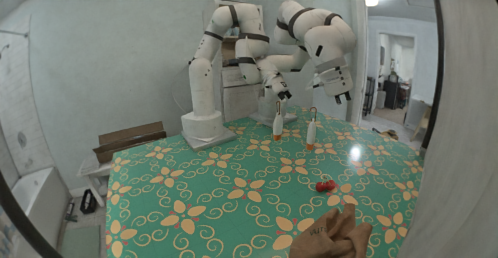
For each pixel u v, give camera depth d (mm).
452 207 77
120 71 1330
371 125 2968
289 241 263
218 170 476
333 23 318
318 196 359
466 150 80
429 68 1967
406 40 3748
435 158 257
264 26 1556
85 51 1062
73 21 862
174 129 1816
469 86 89
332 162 476
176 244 260
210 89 583
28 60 653
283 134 671
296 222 301
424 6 1123
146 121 1628
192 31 1547
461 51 105
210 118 597
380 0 1728
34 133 904
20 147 781
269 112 770
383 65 3688
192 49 1620
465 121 101
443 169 163
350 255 189
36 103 864
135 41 1304
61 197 1108
